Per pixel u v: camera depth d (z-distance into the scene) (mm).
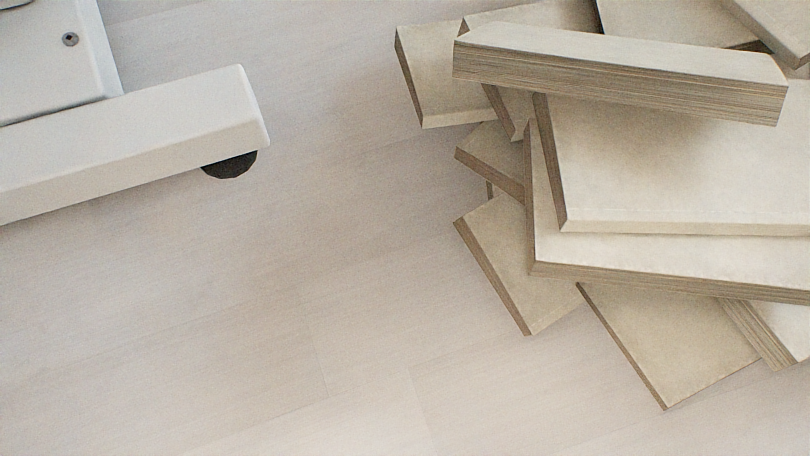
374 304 570
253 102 520
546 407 549
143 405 545
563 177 396
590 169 400
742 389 557
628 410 550
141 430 540
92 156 503
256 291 572
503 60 400
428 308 570
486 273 535
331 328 564
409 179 603
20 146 504
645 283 403
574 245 394
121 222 587
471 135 542
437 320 567
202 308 567
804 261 404
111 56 578
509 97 481
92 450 536
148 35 639
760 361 563
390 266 580
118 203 592
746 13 458
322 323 565
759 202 402
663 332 495
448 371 556
